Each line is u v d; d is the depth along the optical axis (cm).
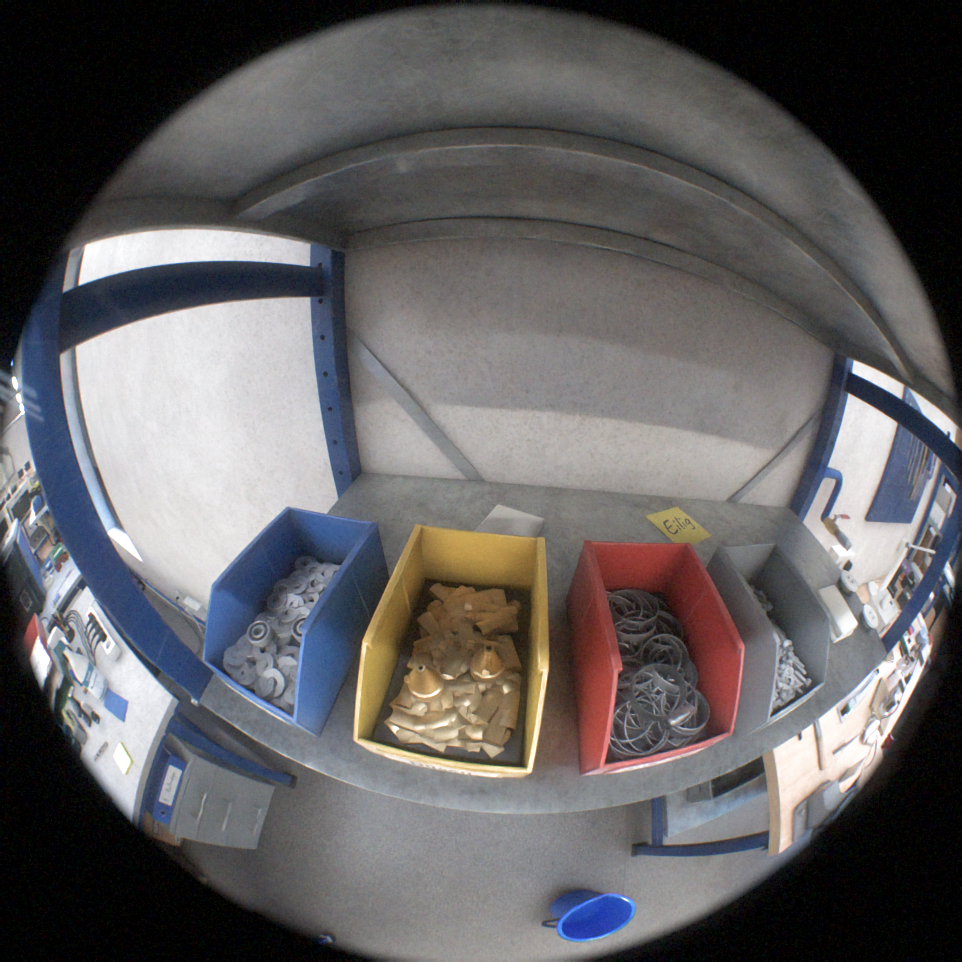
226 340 37.2
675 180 8.7
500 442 43.0
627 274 29.1
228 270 14.9
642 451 41.0
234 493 55.1
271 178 9.5
